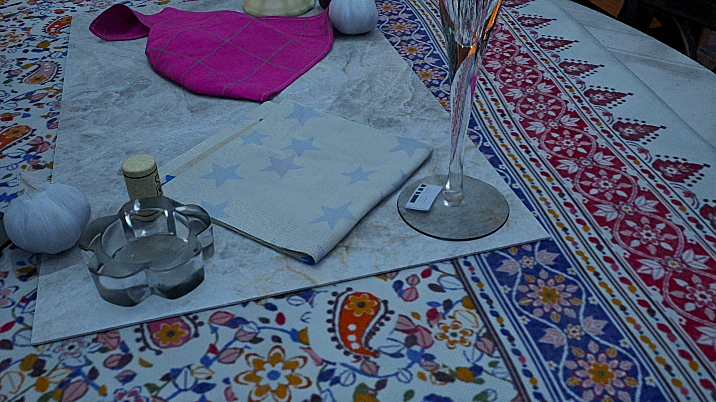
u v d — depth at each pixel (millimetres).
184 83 613
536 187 491
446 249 434
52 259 433
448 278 416
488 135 551
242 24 678
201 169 506
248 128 555
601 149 531
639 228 452
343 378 356
